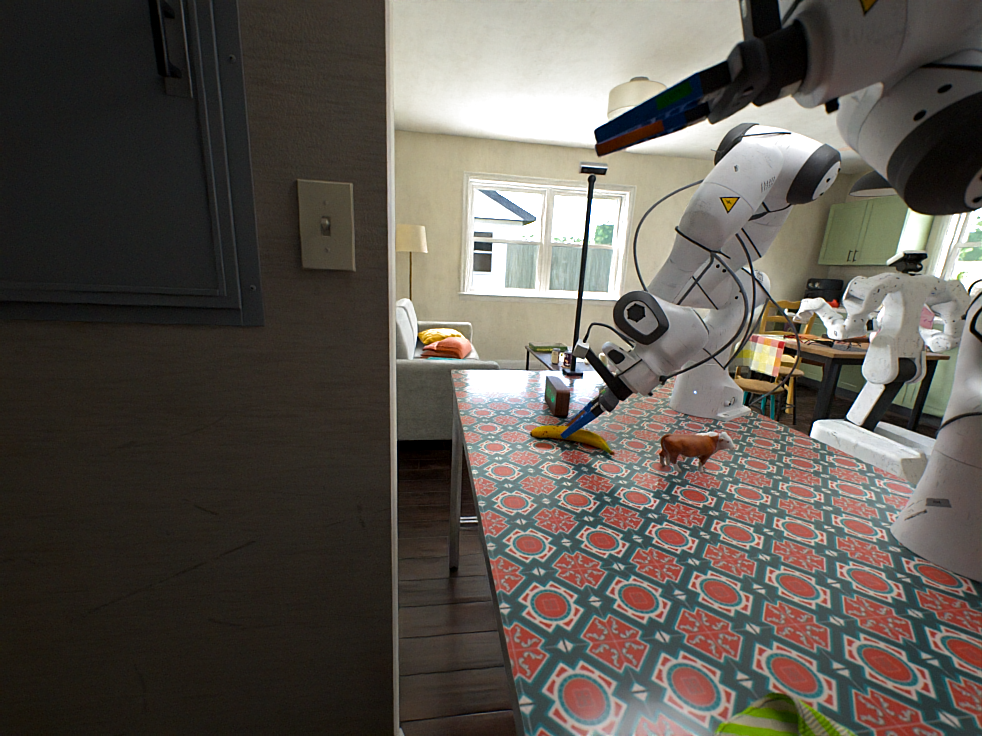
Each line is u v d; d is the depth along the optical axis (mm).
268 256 561
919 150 338
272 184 541
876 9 310
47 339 548
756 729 338
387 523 686
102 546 627
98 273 529
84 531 618
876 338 2212
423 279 4550
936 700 373
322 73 519
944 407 3537
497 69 2783
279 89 516
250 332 582
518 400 1162
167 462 610
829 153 734
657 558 542
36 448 580
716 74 339
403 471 2389
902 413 3909
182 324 567
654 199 4694
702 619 448
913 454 2020
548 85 2985
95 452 592
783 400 4209
